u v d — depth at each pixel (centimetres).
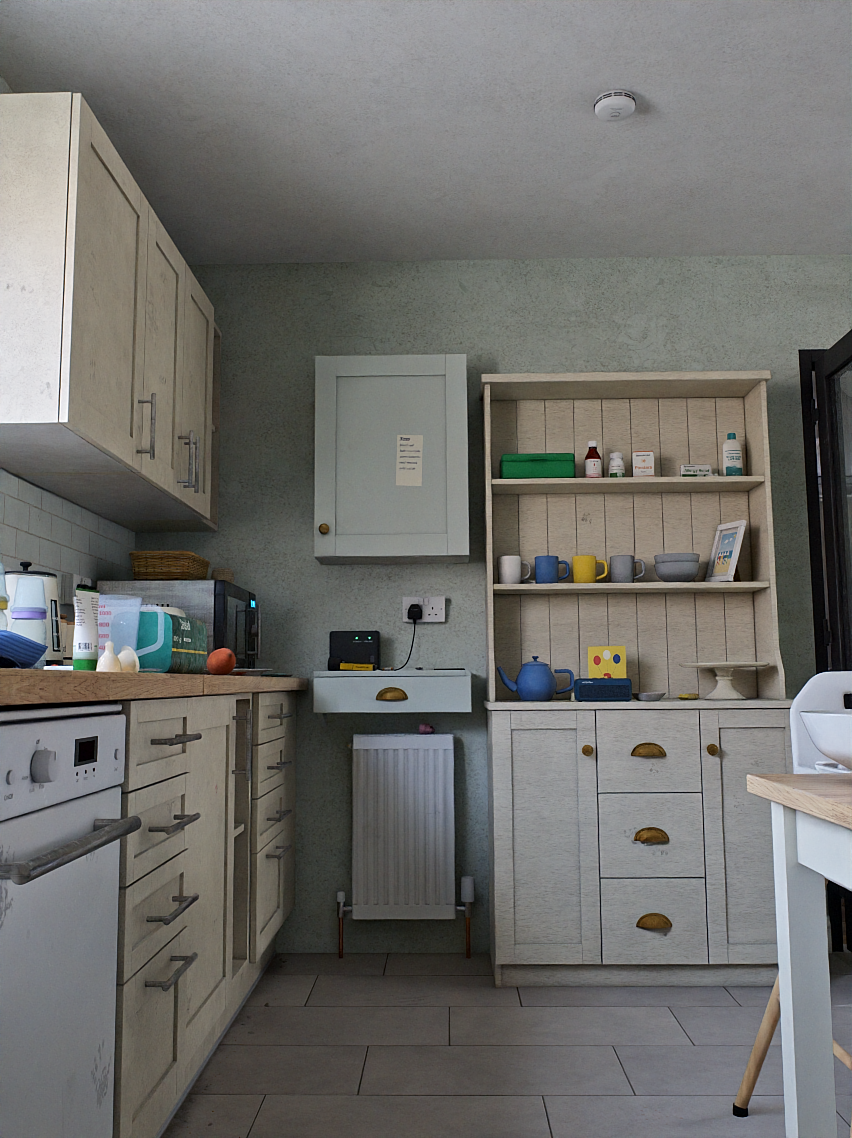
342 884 337.5
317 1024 264.7
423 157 291.9
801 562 346.8
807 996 141.6
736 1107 206.7
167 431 281.6
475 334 359.7
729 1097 216.0
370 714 344.2
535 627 343.1
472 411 356.3
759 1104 212.3
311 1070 233.1
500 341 359.2
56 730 129.0
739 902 295.2
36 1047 122.4
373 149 287.3
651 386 338.0
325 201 318.3
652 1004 279.0
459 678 323.6
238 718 241.8
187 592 299.5
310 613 349.0
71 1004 134.0
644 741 300.8
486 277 362.2
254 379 359.8
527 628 343.1
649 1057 239.6
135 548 353.4
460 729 342.8
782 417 353.1
